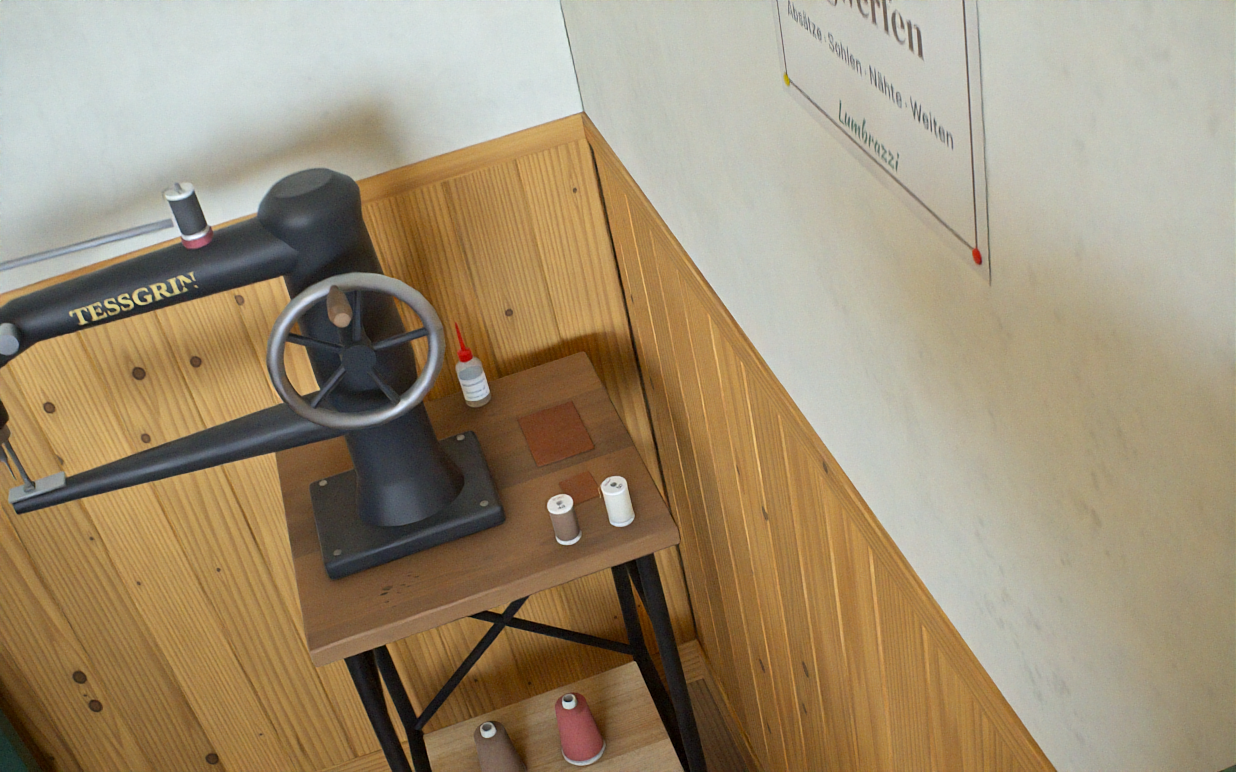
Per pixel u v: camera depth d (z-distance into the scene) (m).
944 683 1.094
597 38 1.600
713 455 1.741
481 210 1.866
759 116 1.092
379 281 1.445
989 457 0.855
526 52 1.769
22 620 1.993
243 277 1.478
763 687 1.921
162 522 1.976
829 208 1.000
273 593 2.097
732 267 1.334
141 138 1.683
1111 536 0.723
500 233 1.892
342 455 1.861
